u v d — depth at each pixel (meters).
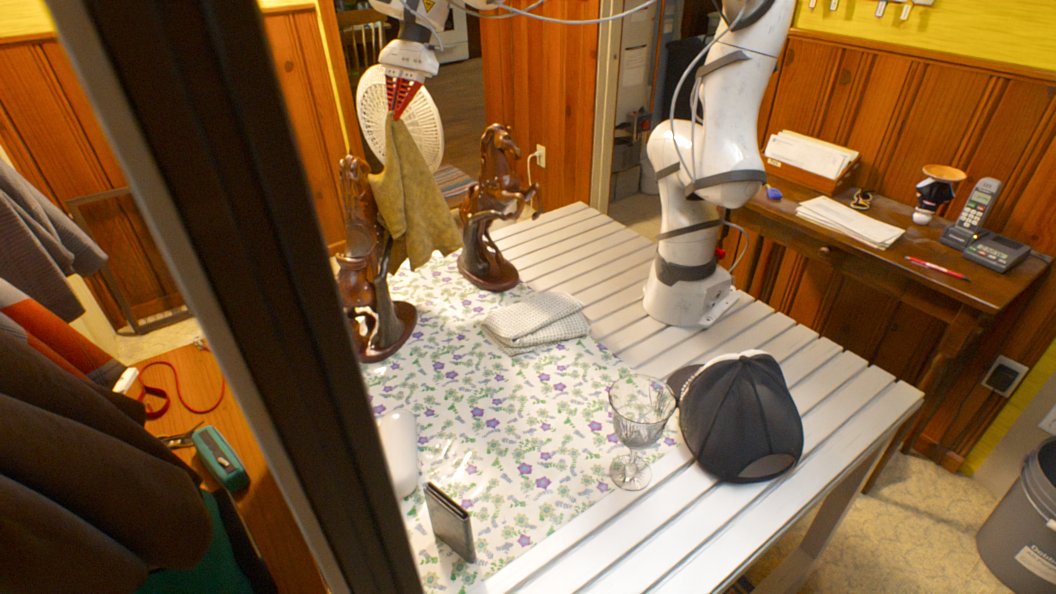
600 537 0.751
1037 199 1.293
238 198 0.131
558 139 2.799
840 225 1.416
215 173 0.120
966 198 1.415
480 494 0.809
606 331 1.114
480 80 5.634
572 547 0.747
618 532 0.757
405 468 0.802
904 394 0.959
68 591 0.511
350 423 0.179
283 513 1.117
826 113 1.644
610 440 0.887
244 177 0.130
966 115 1.350
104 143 2.037
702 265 1.054
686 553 0.731
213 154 0.119
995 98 1.292
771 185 1.650
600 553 0.733
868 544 1.516
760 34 0.826
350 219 0.969
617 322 1.137
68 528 0.470
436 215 1.037
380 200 0.967
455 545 0.721
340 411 0.175
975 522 1.562
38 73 1.834
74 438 0.511
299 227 0.137
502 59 2.847
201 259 0.127
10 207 0.875
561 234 1.443
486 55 2.949
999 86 1.277
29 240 0.906
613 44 2.363
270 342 0.147
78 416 0.565
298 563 1.030
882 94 1.491
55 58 1.841
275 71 0.117
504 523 0.770
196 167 0.117
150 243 2.228
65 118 1.935
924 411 1.650
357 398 0.176
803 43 1.617
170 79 0.106
